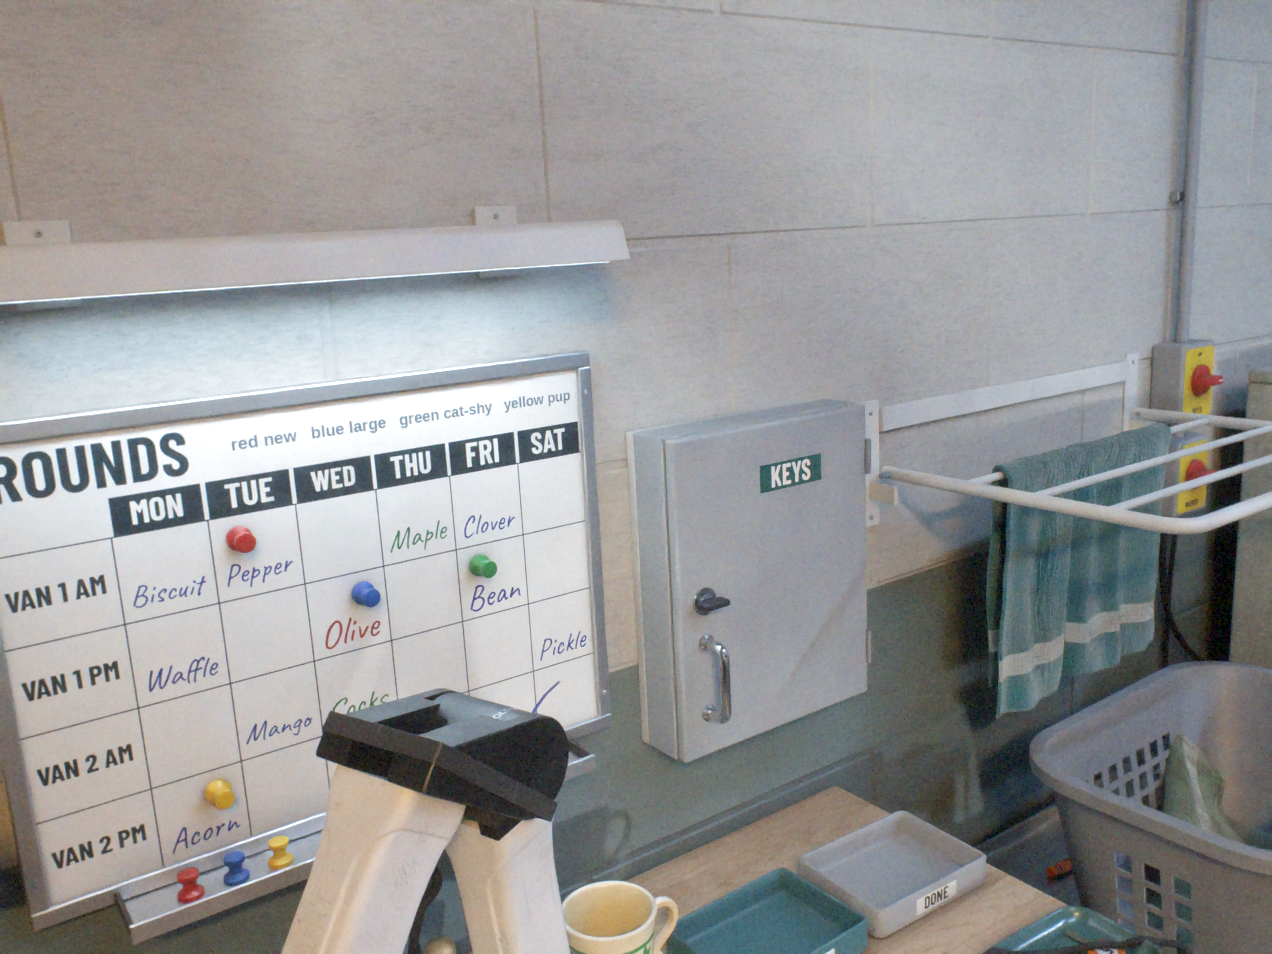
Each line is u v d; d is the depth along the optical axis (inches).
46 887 33.80
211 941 37.89
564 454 42.75
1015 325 59.09
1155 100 63.69
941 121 53.38
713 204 45.96
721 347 47.37
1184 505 68.28
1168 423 67.24
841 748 55.82
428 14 37.60
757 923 44.40
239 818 37.23
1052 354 61.43
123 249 29.24
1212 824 57.59
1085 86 59.66
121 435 33.32
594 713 45.47
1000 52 55.18
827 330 50.90
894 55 50.88
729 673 44.28
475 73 38.91
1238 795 60.83
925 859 48.24
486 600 41.66
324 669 38.24
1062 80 58.41
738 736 47.04
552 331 42.32
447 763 23.53
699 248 45.89
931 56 52.33
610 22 41.81
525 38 39.84
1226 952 46.53
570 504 43.26
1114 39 60.55
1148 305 66.40
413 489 39.22
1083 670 57.38
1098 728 56.31
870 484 53.81
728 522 44.91
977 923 44.07
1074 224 60.87
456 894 43.49
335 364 37.57
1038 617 54.53
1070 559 55.89
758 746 52.27
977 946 42.68
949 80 53.29
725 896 44.47
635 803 48.26
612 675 46.60
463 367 39.49
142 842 35.46
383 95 37.09
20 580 32.29
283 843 36.60
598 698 45.30
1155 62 63.13
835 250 50.46
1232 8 67.08
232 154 34.55
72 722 33.69
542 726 26.22
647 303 44.75
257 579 36.40
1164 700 60.01
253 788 37.37
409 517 39.29
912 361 54.67
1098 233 62.32
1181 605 74.13
